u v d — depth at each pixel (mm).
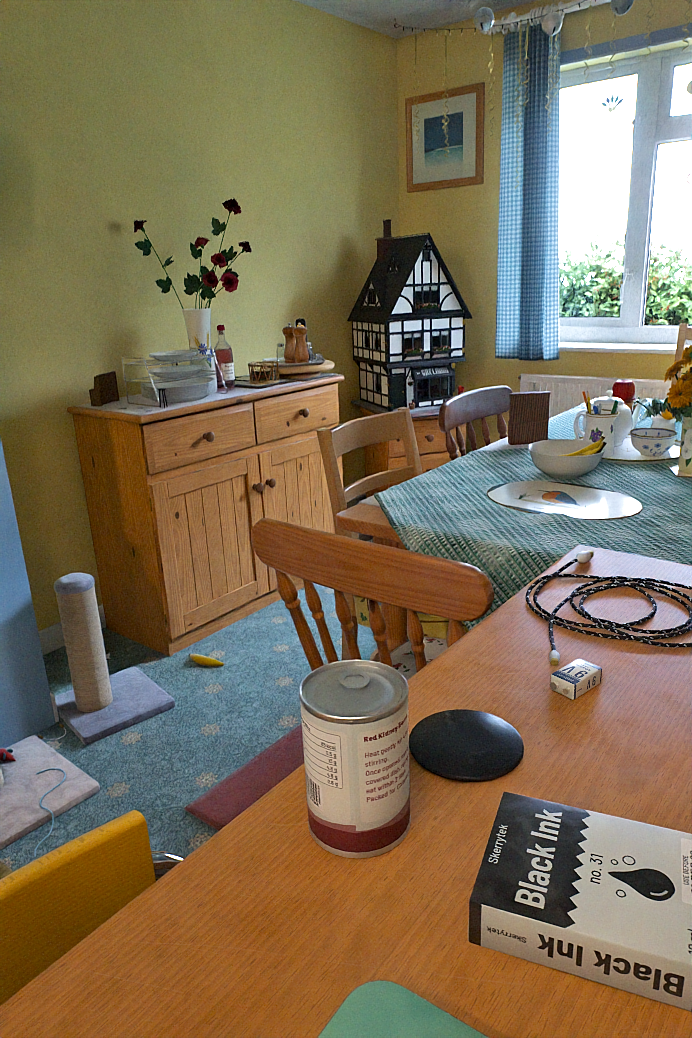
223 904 462
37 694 2203
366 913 451
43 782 1964
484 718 630
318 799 492
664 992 385
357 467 4066
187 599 2644
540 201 3386
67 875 484
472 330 3915
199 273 2834
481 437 4059
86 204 2551
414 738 608
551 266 3465
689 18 2670
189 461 2540
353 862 490
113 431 2477
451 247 3859
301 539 1215
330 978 410
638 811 524
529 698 667
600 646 751
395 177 3910
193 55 2795
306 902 460
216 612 2758
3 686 2111
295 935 438
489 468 1980
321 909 455
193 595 2664
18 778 1985
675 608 825
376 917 448
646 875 429
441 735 607
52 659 2660
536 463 1860
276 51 3117
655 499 1663
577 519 1551
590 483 1805
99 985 412
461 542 1474
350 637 1255
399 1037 370
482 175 3637
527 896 419
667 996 385
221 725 2221
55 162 2440
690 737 602
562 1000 392
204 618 2715
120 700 2323
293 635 2757
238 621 2890
